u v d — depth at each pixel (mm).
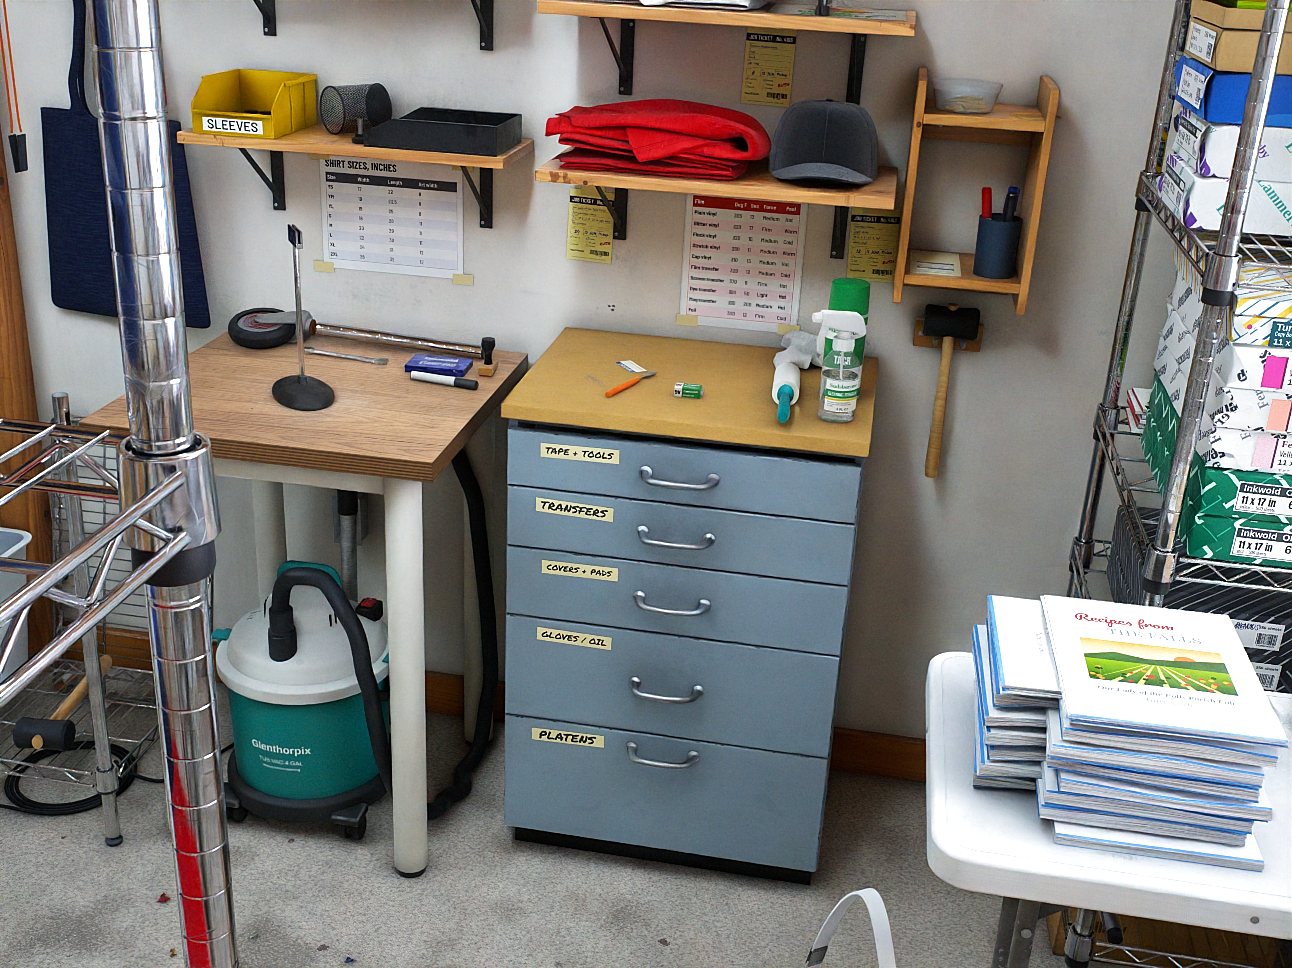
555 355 2481
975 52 2352
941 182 2442
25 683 466
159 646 603
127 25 503
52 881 2480
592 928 2431
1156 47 2299
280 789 2575
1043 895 1471
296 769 2553
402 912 2447
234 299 2773
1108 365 2508
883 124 2423
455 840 2638
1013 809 1556
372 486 2261
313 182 2652
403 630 2331
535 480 2289
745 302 2584
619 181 2251
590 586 2345
